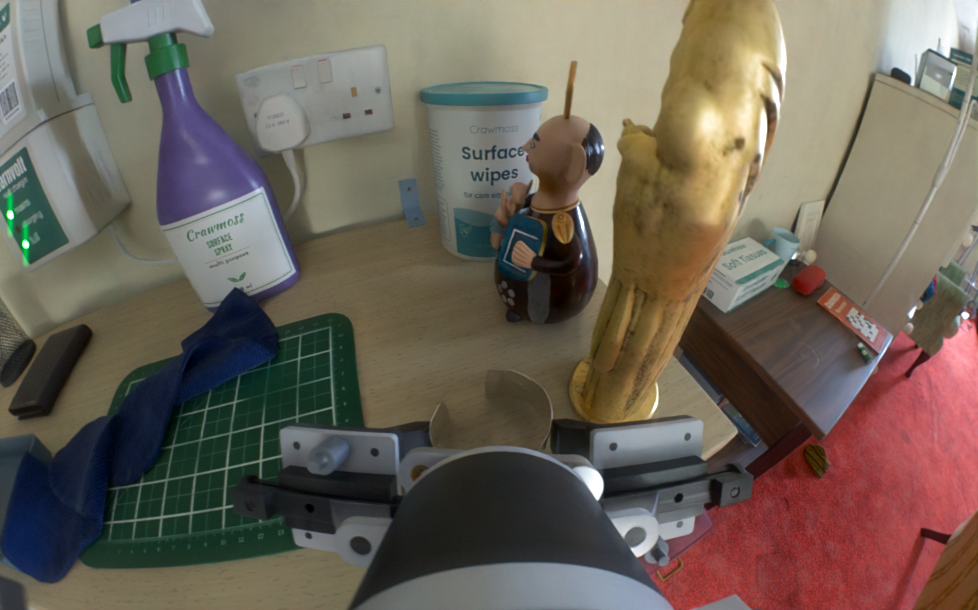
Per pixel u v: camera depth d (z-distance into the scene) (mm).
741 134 63
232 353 198
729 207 75
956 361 1108
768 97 56
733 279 549
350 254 327
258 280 256
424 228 365
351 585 120
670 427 103
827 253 926
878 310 766
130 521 112
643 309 126
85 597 65
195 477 144
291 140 254
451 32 289
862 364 466
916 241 593
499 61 327
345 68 252
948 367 1087
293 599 110
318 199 348
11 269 166
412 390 207
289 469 93
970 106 285
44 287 211
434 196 406
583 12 314
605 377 161
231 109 247
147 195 248
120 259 264
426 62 301
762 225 779
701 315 598
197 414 176
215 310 250
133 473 132
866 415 985
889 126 575
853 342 512
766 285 621
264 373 208
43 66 84
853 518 692
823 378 452
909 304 650
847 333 533
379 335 243
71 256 222
